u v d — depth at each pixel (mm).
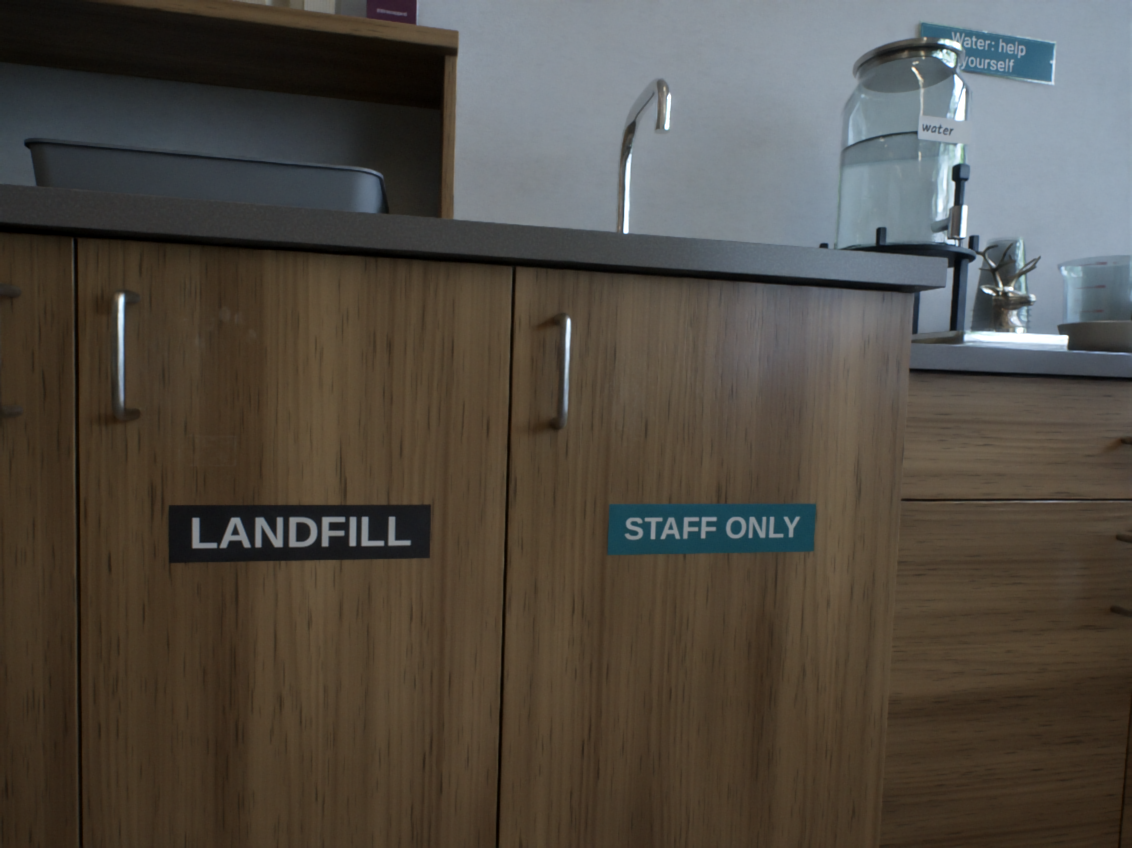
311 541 640
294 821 654
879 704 773
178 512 616
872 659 767
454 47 963
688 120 1282
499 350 663
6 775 603
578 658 699
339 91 1125
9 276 579
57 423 593
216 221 589
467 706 680
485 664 681
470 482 666
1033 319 1458
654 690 718
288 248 632
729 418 715
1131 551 952
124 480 606
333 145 1164
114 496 605
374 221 614
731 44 1289
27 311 583
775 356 720
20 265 580
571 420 682
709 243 677
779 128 1319
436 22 1183
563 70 1231
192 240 608
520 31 1212
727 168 1303
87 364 594
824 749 762
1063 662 942
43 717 606
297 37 947
